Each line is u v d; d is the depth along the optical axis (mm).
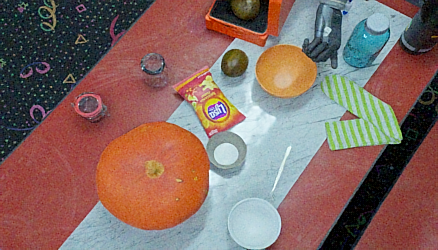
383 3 1427
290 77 1339
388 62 1362
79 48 2215
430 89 2136
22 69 2178
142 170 1050
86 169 1259
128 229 1203
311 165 1260
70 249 1189
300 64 1326
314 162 1262
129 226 1206
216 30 1395
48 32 2243
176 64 1363
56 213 1220
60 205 1227
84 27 2253
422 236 1482
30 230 1207
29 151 1276
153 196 1036
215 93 1284
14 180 1250
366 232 1485
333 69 1354
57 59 2196
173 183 1042
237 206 1169
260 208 1188
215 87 1289
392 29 1396
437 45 1378
